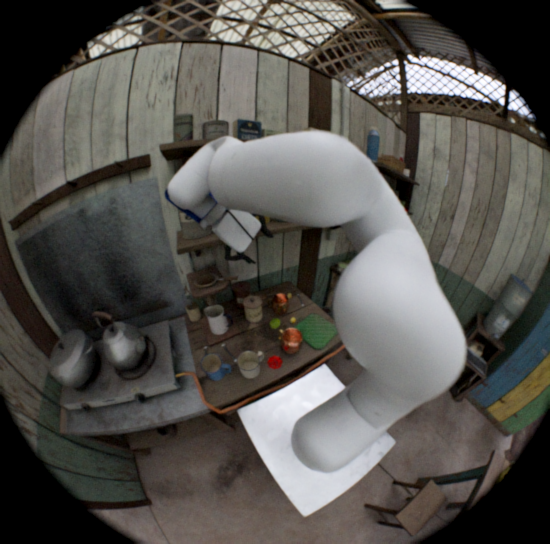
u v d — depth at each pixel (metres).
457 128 0.588
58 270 0.349
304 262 1.185
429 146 0.946
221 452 0.741
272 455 0.328
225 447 0.780
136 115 0.308
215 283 0.618
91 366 0.350
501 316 0.568
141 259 0.609
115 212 0.456
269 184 0.113
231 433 0.880
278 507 0.407
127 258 0.567
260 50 0.331
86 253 0.432
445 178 0.958
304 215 0.116
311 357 0.678
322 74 0.519
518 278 0.452
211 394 0.515
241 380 0.580
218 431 0.879
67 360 0.256
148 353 0.536
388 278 0.074
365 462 0.275
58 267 0.346
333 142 0.084
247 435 0.880
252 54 0.335
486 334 0.687
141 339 0.426
